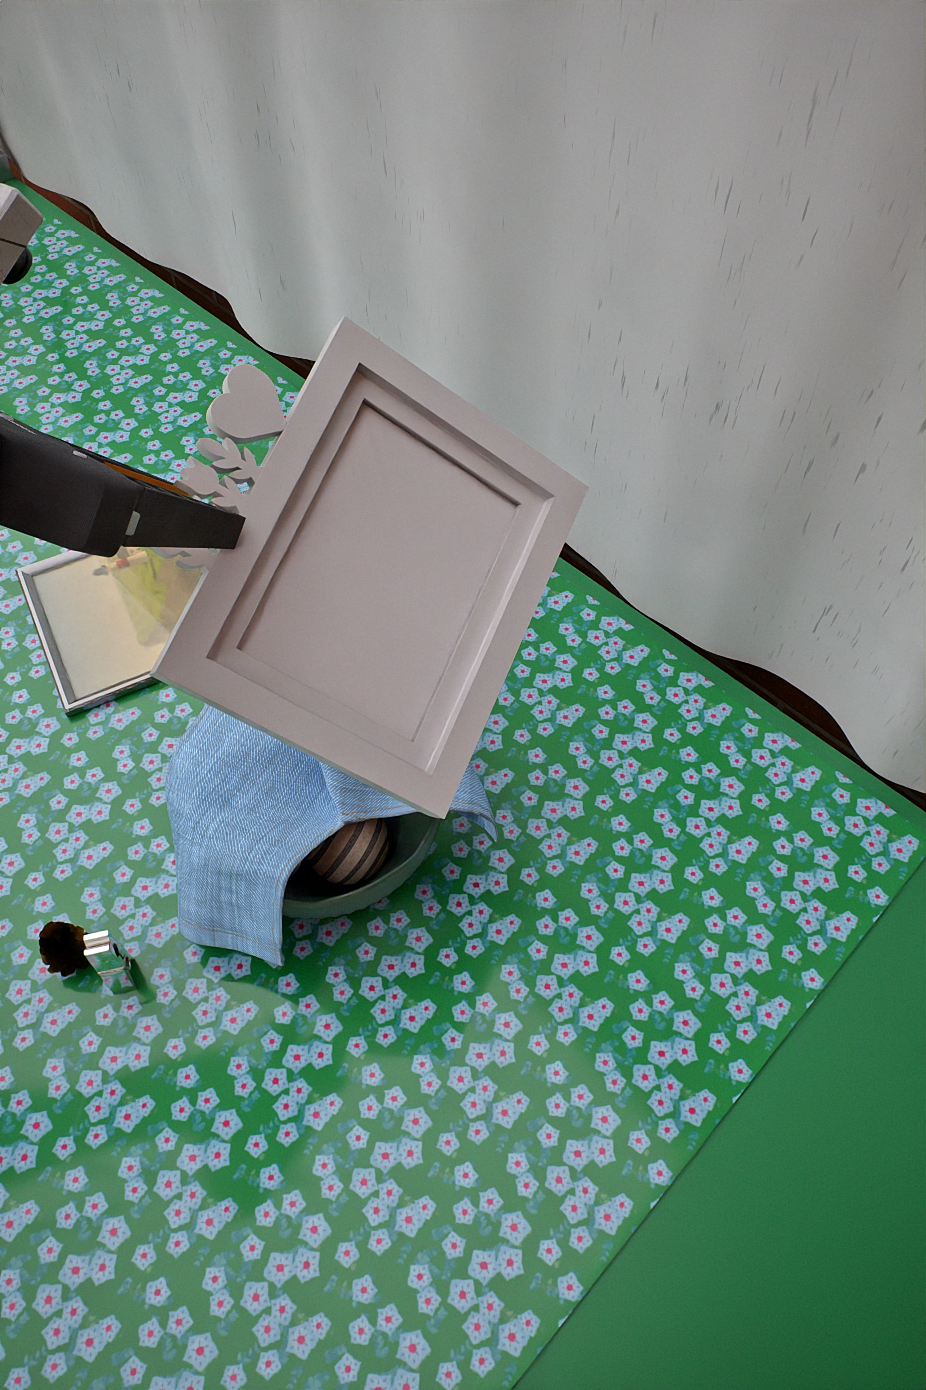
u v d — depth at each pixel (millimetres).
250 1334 664
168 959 808
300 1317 669
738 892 843
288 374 1230
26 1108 744
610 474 946
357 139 921
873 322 666
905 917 833
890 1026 782
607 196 759
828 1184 719
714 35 619
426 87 818
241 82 986
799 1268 689
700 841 870
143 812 884
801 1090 755
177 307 1302
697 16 623
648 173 718
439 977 801
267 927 743
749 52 605
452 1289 679
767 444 778
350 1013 784
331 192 992
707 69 636
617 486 947
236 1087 753
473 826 877
